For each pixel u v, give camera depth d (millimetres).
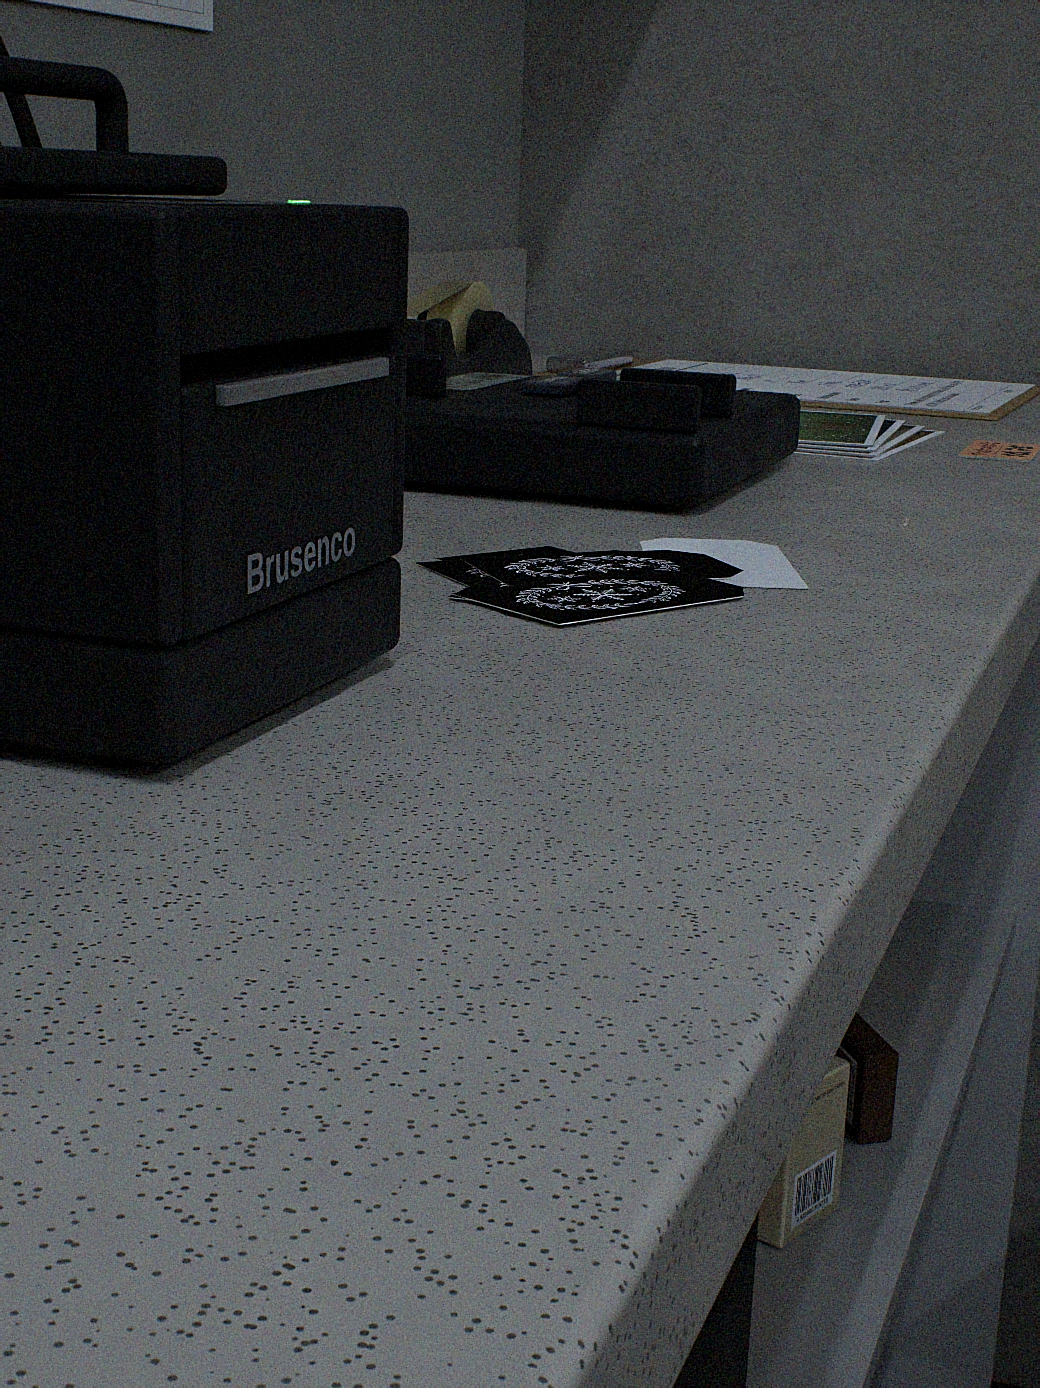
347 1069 285
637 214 1475
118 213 385
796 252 1440
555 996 313
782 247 1443
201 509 410
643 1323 243
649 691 505
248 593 434
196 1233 239
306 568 460
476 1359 215
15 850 371
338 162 1198
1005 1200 1520
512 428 790
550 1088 281
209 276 401
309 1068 285
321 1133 265
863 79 1396
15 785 410
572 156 1482
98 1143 260
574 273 1502
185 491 404
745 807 413
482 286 1125
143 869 364
